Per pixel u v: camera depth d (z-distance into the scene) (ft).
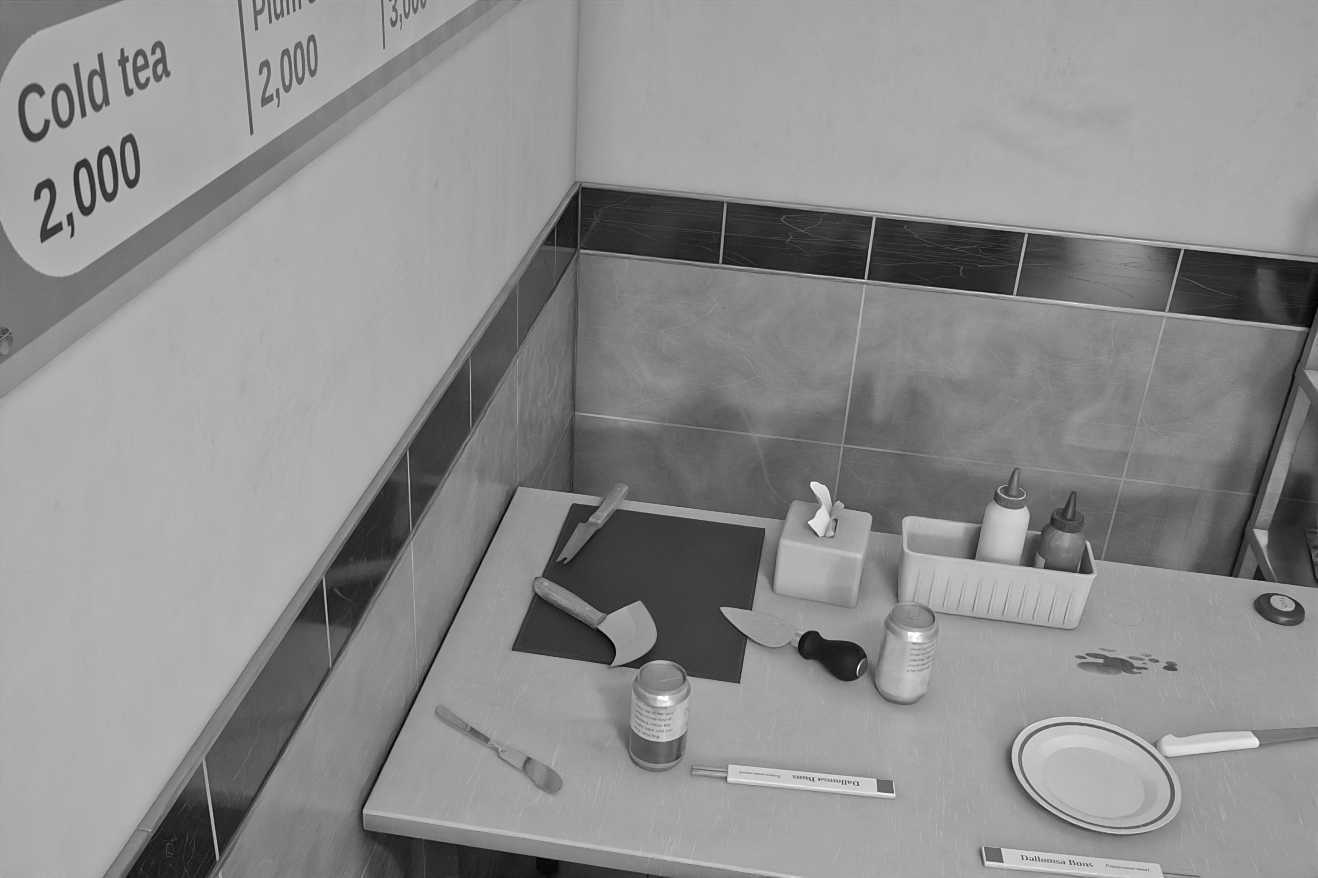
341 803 4.508
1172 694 5.523
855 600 5.914
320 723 4.195
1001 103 6.902
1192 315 7.246
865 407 7.808
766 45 6.941
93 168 2.495
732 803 4.828
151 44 2.648
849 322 7.572
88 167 2.477
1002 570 5.759
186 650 3.233
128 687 2.963
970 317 7.449
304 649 3.971
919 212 7.238
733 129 7.176
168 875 3.225
